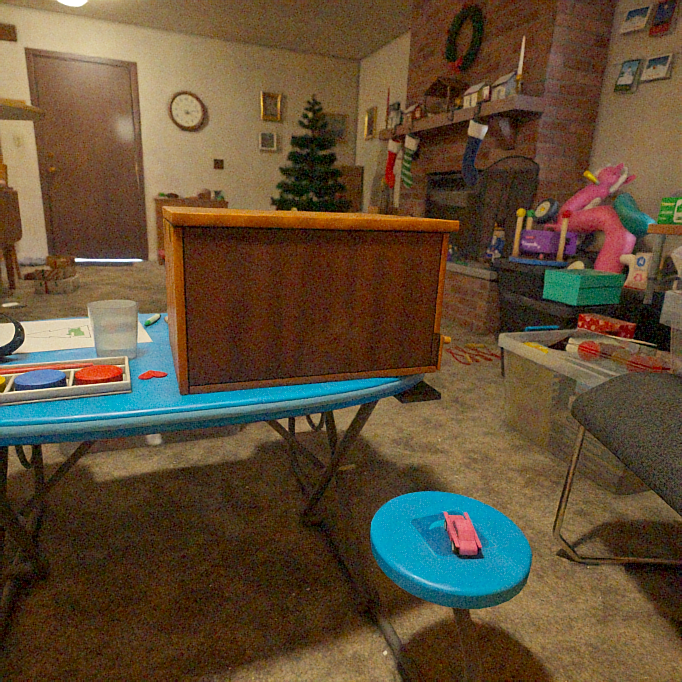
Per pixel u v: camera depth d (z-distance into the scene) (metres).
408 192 4.400
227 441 1.616
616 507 1.346
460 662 0.870
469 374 2.367
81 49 5.175
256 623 0.930
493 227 3.252
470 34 3.481
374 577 1.056
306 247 0.652
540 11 2.881
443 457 1.570
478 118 3.140
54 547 1.107
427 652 0.886
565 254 2.572
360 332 0.713
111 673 0.824
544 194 3.070
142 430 0.604
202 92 5.660
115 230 5.710
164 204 5.402
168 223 0.646
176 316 0.619
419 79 4.129
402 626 0.938
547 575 1.086
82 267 5.168
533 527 1.247
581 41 2.884
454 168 3.735
